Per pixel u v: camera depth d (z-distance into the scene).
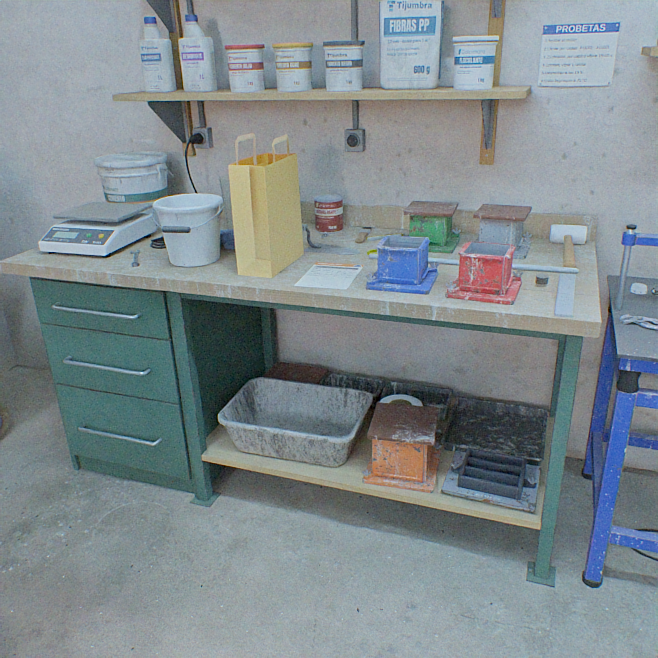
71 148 2.613
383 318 1.692
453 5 1.928
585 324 1.448
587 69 1.869
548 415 2.284
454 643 1.653
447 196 2.161
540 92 1.939
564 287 1.623
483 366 2.362
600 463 2.015
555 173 2.015
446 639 1.665
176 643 1.678
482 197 2.122
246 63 2.013
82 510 2.183
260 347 2.562
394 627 1.704
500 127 2.017
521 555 1.931
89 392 2.187
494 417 2.275
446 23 1.954
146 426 2.156
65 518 2.148
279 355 2.662
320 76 2.149
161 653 1.651
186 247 1.862
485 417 2.277
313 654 1.635
